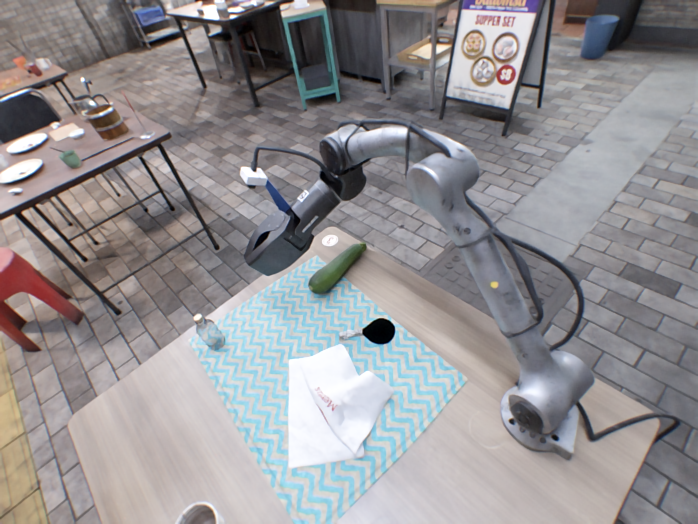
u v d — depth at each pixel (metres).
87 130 1.833
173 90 4.432
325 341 0.764
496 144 2.540
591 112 2.634
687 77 2.763
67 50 5.665
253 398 0.701
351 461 0.598
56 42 5.539
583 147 2.355
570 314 1.553
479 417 0.617
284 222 0.669
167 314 1.911
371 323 0.765
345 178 0.649
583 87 2.913
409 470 0.579
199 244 2.275
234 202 2.539
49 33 5.446
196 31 6.489
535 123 2.647
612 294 1.588
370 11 3.057
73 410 1.604
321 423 0.647
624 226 1.848
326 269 0.834
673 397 1.274
